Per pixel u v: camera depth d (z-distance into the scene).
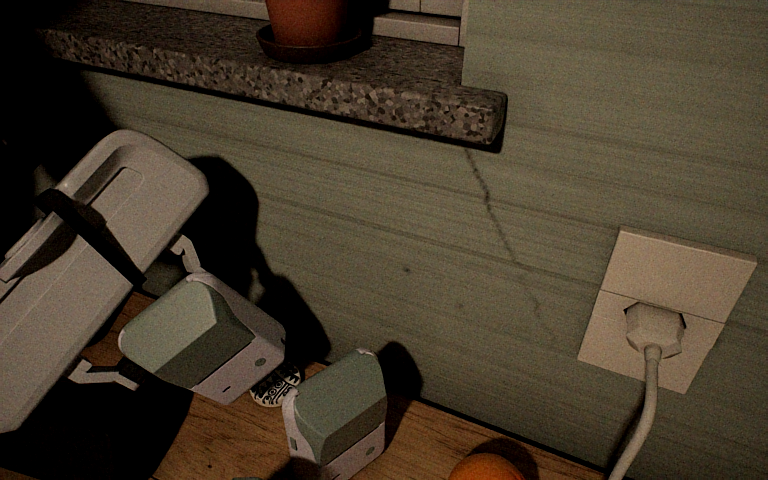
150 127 0.461
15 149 0.304
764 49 0.244
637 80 0.275
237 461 0.433
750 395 0.349
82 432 0.376
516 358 0.423
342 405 0.362
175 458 0.435
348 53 0.352
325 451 0.363
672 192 0.298
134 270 0.336
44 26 0.414
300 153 0.403
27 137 0.319
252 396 0.478
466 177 0.351
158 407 0.427
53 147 0.544
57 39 0.406
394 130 0.355
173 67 0.370
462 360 0.453
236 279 0.532
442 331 0.443
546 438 0.461
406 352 0.479
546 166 0.322
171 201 0.352
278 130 0.399
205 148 0.446
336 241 0.439
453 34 0.377
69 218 0.304
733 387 0.351
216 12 0.454
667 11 0.253
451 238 0.385
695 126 0.275
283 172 0.422
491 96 0.299
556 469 0.431
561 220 0.338
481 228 0.368
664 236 0.311
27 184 0.609
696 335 0.331
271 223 0.462
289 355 0.527
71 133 0.517
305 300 0.502
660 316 0.327
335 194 0.410
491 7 0.286
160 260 0.575
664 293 0.325
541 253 0.358
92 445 0.374
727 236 0.299
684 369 0.349
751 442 0.369
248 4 0.436
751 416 0.358
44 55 0.423
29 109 0.525
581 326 0.378
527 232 0.354
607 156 0.303
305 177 0.414
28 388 0.302
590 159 0.308
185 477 0.421
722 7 0.243
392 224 0.402
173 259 0.563
